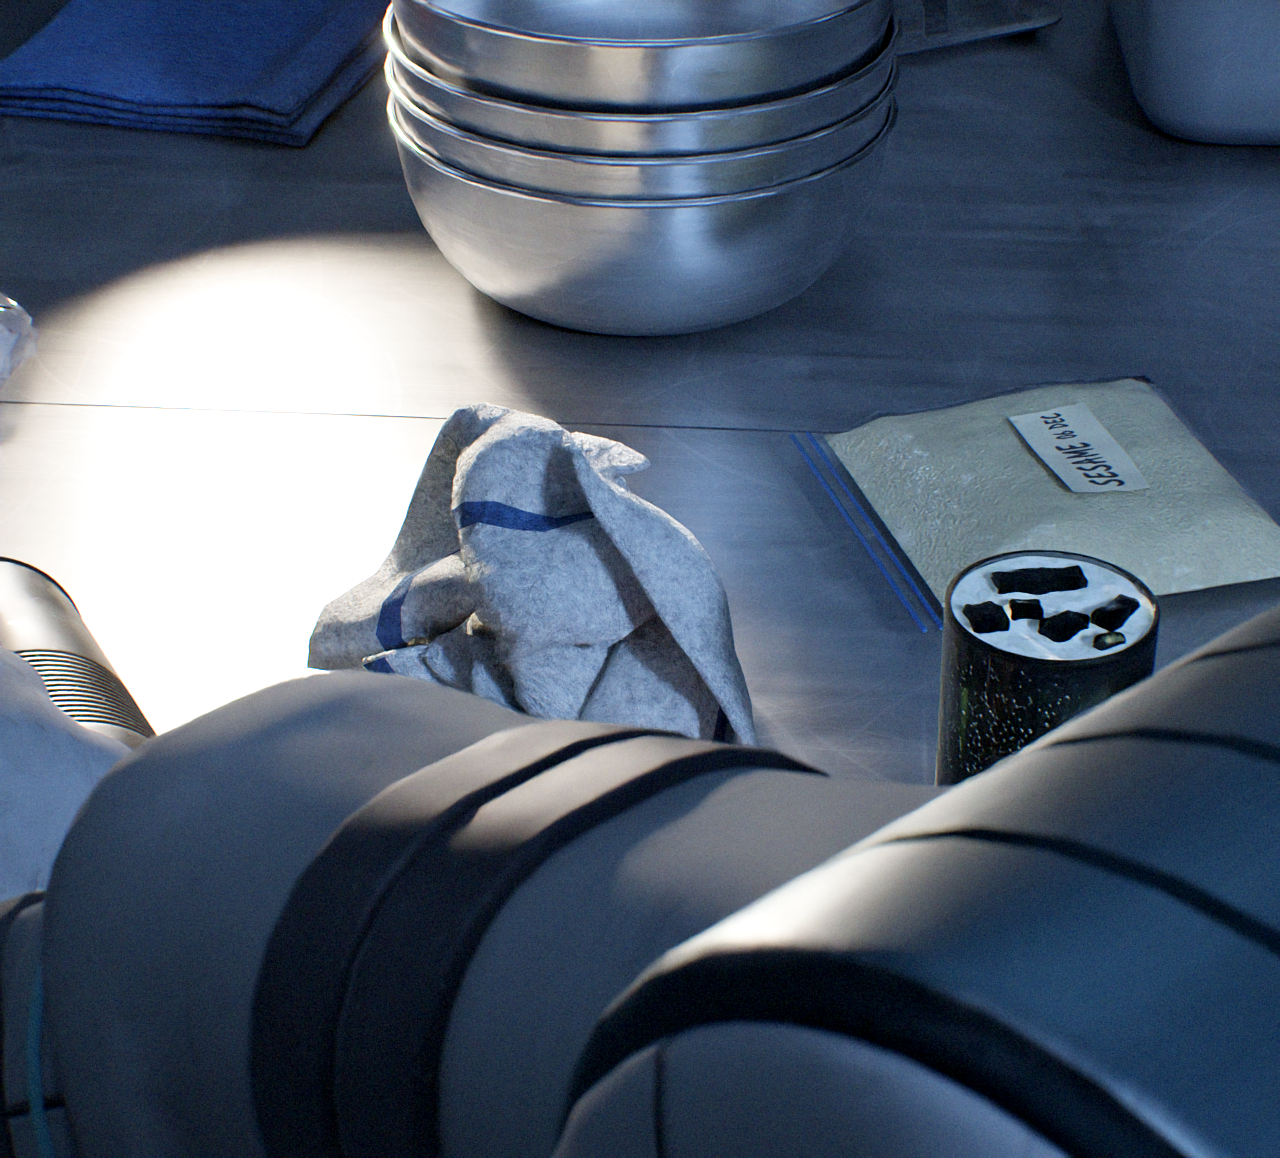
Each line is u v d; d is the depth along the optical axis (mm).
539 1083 251
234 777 312
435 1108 263
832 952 194
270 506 1321
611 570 1107
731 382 1428
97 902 310
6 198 1625
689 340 1468
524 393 1418
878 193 1628
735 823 264
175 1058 298
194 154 1679
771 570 1271
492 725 312
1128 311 1496
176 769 318
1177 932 188
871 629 1229
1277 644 232
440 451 1181
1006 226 1589
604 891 259
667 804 274
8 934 355
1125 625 948
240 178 1649
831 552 1285
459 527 1130
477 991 262
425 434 1381
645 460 1175
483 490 1124
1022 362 1446
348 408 1405
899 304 1504
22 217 1602
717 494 1330
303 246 1568
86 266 1546
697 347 1461
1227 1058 178
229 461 1359
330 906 281
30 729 710
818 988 195
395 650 1146
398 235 1580
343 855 286
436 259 1553
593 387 1423
